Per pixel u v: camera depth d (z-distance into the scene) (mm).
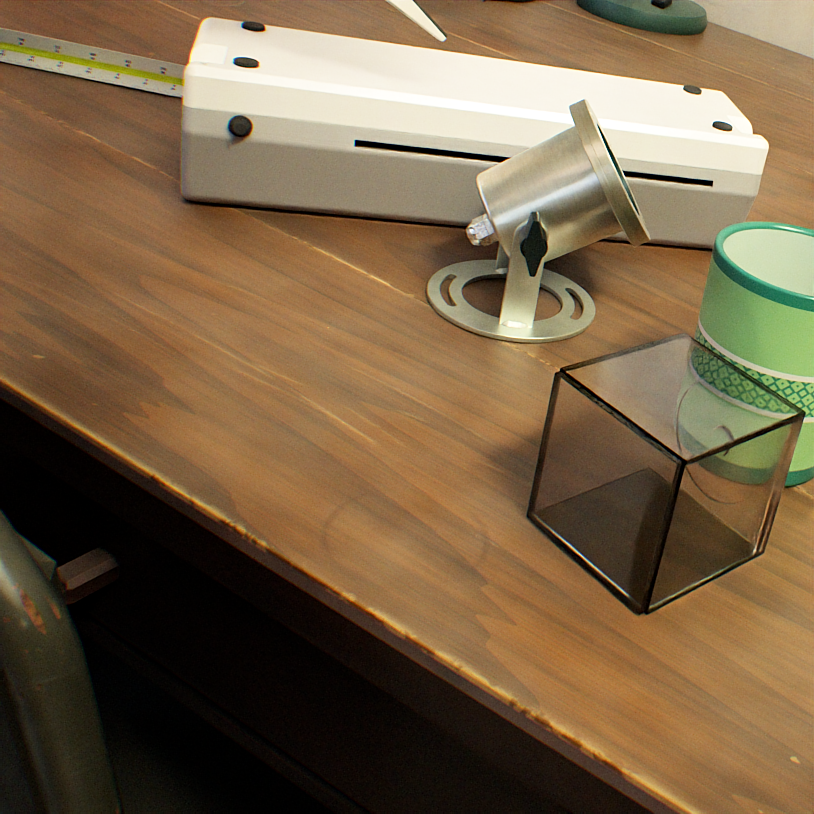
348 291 670
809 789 420
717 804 404
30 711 381
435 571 477
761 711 449
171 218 700
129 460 495
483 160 745
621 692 441
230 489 493
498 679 433
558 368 647
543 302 714
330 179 727
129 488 495
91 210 686
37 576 375
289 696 501
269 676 504
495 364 635
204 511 480
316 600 457
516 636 455
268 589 469
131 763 711
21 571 372
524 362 644
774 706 453
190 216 708
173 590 520
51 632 374
